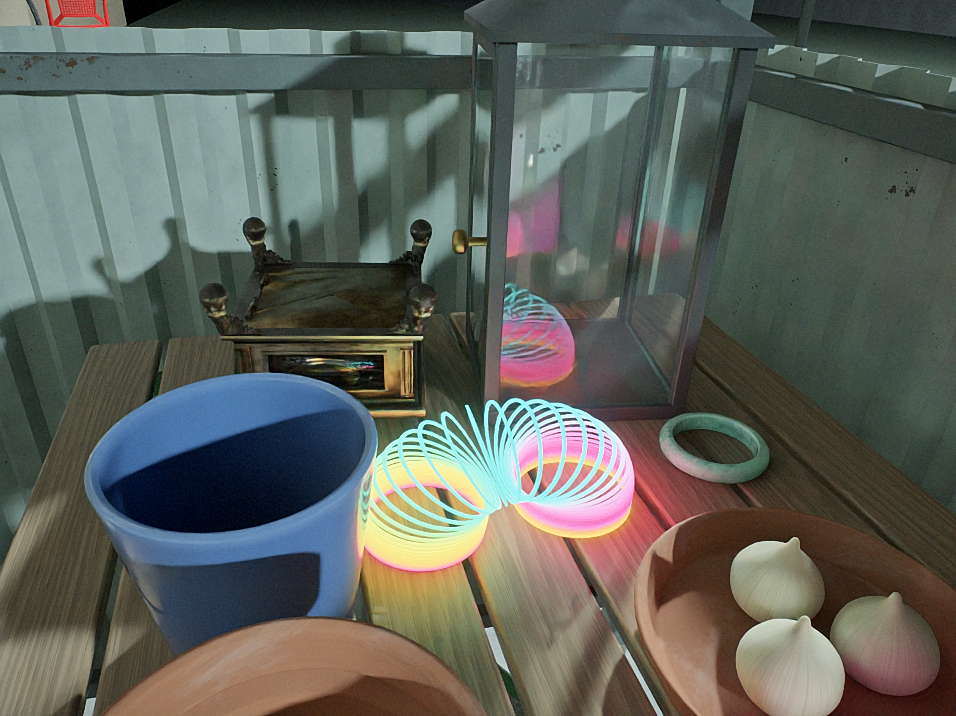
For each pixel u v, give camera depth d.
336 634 0.224
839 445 0.507
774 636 0.310
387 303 0.503
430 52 0.724
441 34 0.726
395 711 0.224
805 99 0.631
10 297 0.748
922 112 0.515
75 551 0.395
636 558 0.404
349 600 0.331
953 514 0.445
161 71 0.647
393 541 0.387
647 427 0.519
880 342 0.617
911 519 0.440
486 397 0.503
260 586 0.276
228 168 0.739
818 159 0.679
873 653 0.314
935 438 0.574
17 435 0.808
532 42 0.388
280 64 0.668
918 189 0.557
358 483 0.288
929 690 0.329
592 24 0.392
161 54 0.649
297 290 0.516
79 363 0.785
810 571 0.346
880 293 0.601
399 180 0.777
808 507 0.447
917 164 0.554
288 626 0.223
